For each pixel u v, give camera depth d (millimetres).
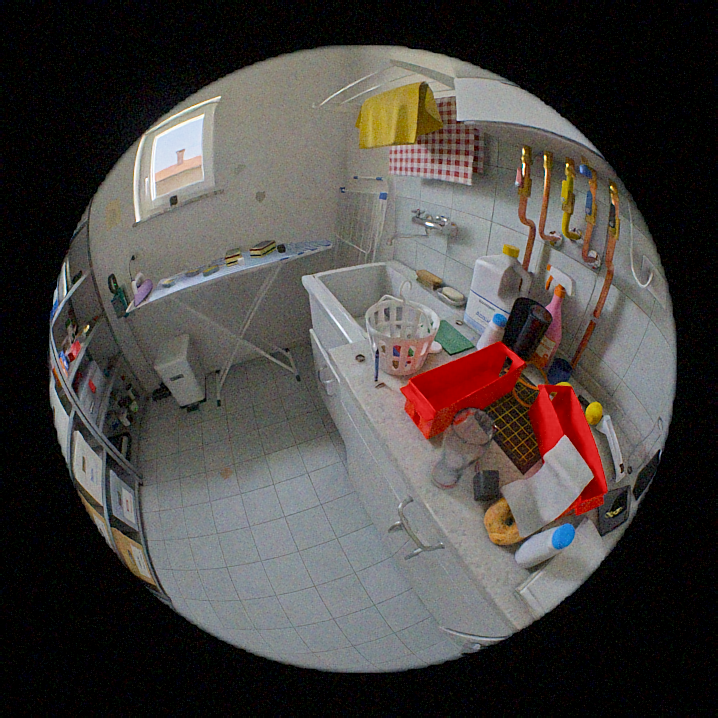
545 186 389
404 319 655
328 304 929
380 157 1092
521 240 629
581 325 528
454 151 594
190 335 1651
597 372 503
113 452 897
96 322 977
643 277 276
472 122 336
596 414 422
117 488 779
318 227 1642
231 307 1700
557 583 182
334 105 666
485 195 675
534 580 211
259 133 1043
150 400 1628
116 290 1059
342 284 1214
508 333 621
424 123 518
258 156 1151
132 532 727
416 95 418
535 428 449
